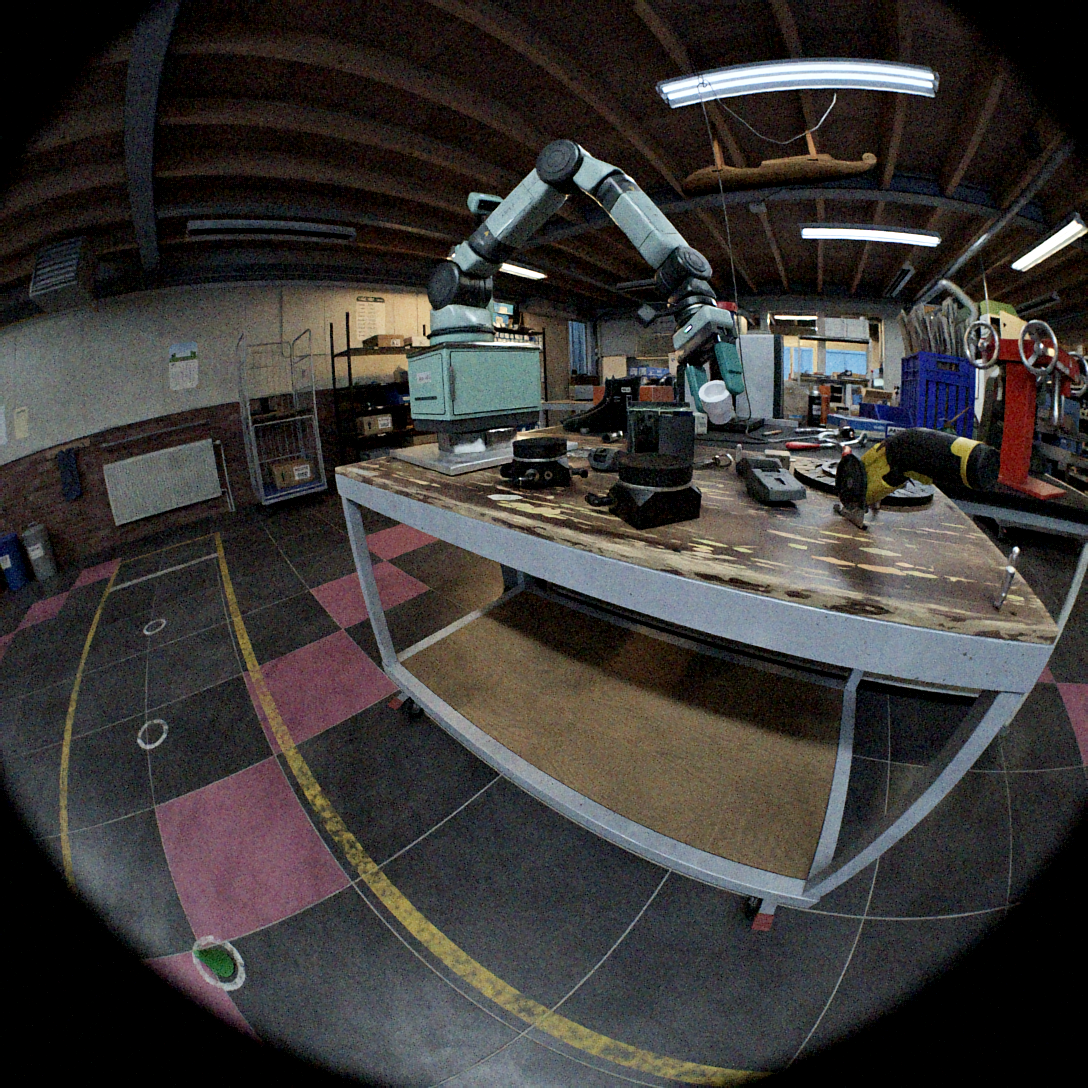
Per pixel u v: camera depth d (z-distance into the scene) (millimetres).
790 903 272
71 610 936
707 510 450
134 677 775
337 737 856
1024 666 111
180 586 1551
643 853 462
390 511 659
